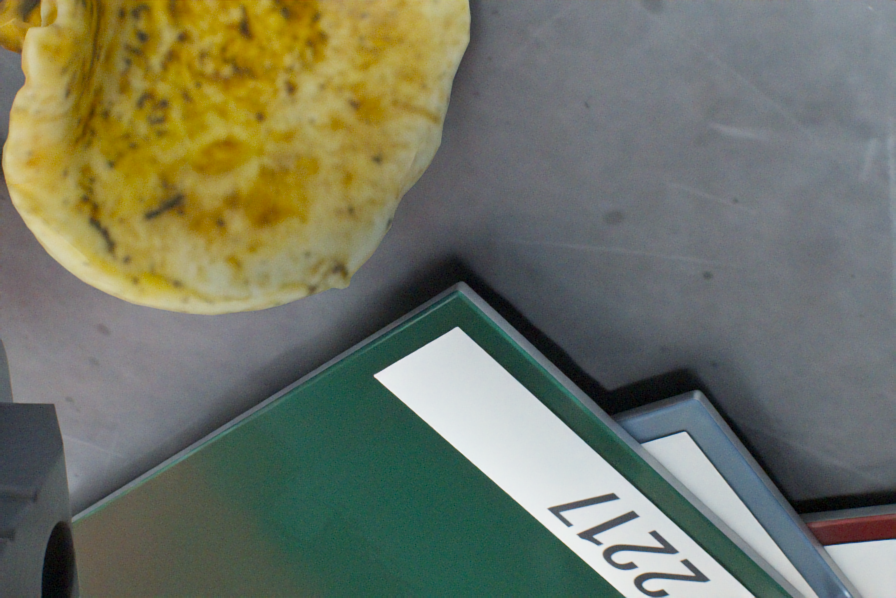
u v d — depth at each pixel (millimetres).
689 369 241
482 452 249
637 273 231
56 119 180
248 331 266
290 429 261
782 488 252
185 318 269
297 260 195
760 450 248
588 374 248
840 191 211
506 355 234
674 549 251
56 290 274
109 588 312
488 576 271
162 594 307
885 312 222
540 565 265
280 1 198
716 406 244
